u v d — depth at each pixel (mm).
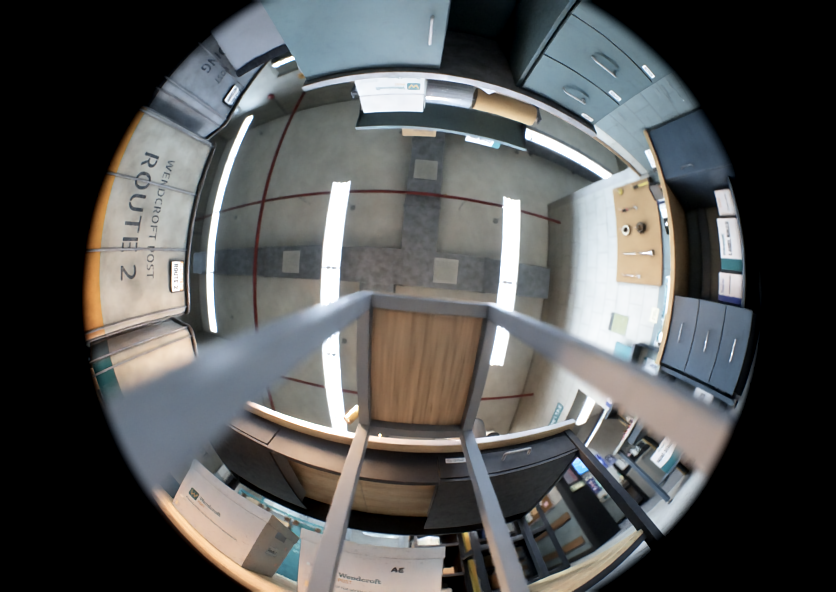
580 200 2068
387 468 456
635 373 91
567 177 2859
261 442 396
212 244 2221
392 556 208
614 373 115
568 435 532
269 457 398
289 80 1450
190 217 440
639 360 1087
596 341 1814
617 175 1250
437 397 555
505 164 2818
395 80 515
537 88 374
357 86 527
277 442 430
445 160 2790
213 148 400
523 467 438
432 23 161
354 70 380
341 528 171
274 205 2745
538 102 435
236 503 176
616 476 1881
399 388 546
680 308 460
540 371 2962
